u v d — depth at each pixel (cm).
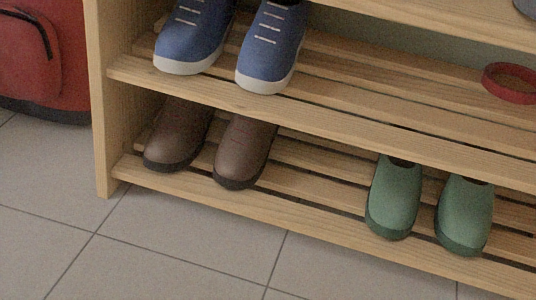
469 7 70.8
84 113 113.2
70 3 100.9
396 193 96.0
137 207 103.4
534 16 67.5
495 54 105.3
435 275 100.5
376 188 97.9
